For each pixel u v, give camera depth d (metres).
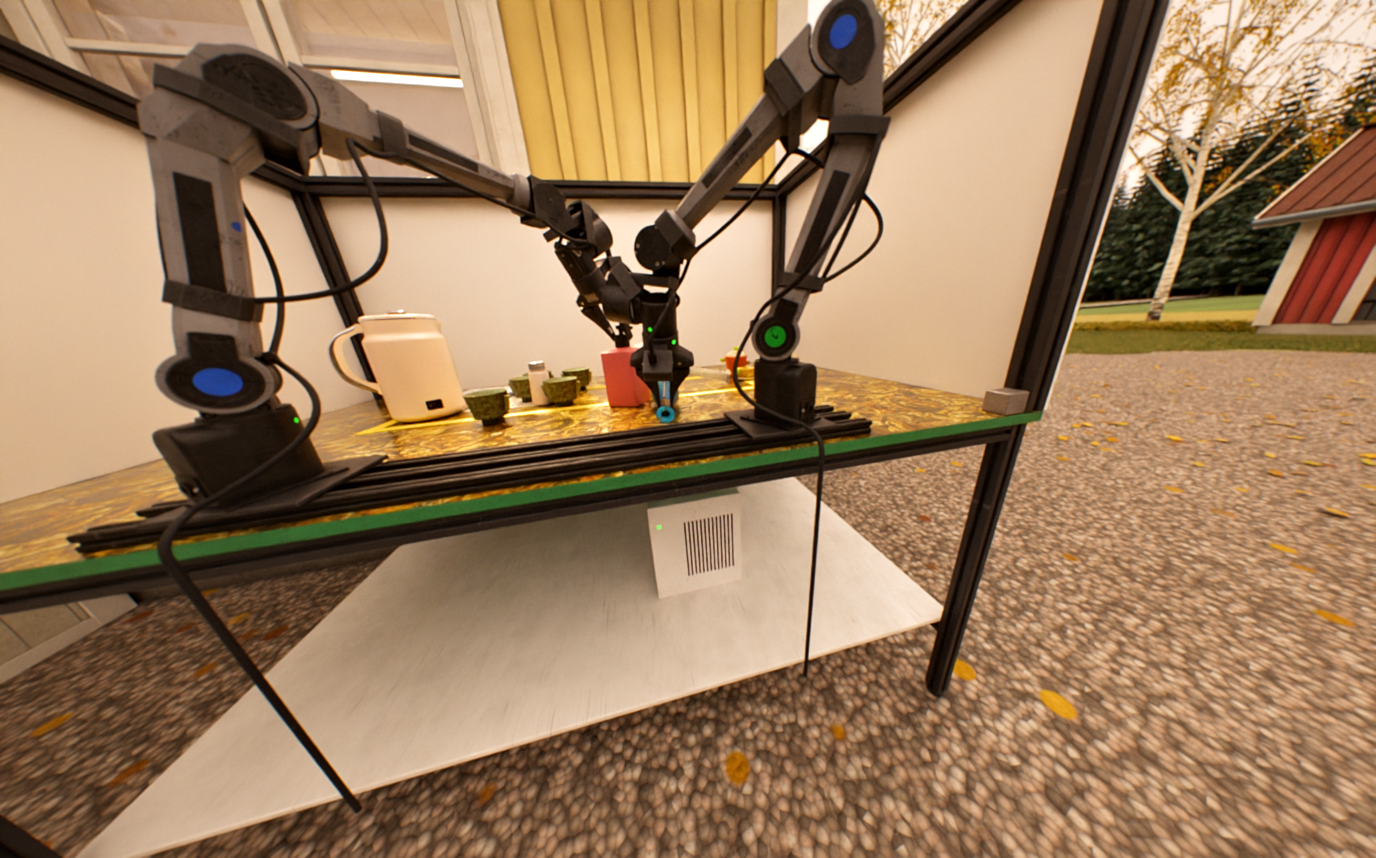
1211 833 0.519
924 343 0.681
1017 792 0.578
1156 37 0.350
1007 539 1.201
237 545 0.307
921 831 0.542
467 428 0.622
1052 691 0.723
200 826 0.455
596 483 0.368
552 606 0.782
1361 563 0.995
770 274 1.243
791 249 1.146
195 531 0.306
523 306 1.093
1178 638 0.815
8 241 0.448
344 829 0.592
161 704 0.831
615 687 0.594
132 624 1.095
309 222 0.885
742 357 0.967
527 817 0.590
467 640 0.709
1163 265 40.365
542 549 0.993
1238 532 1.157
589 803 0.602
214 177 0.280
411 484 0.342
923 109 0.617
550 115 1.031
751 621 0.706
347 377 0.626
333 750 0.531
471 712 0.571
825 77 0.307
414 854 0.557
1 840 0.375
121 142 0.566
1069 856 0.507
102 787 0.675
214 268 0.288
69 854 0.585
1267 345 4.639
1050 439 2.047
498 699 0.588
